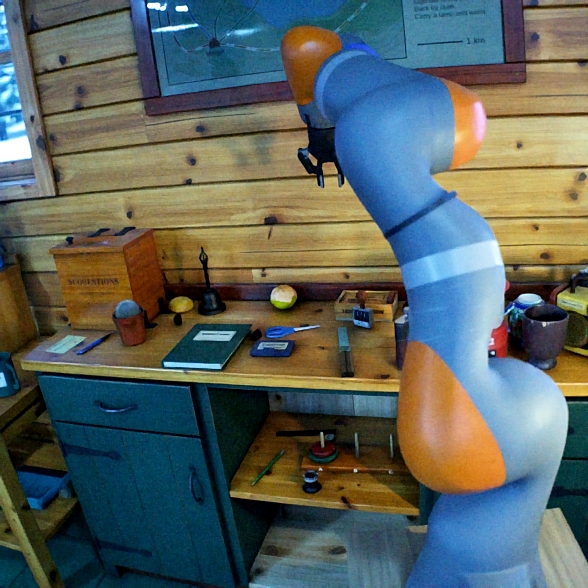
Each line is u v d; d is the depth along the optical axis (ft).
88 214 6.023
